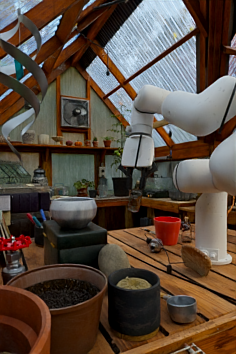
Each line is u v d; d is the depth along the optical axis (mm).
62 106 2986
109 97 3372
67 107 3055
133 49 2406
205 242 755
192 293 560
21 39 1186
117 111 3433
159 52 2229
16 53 578
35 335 228
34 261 773
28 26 620
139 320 398
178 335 416
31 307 239
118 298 407
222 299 533
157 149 3398
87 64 3103
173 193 2449
